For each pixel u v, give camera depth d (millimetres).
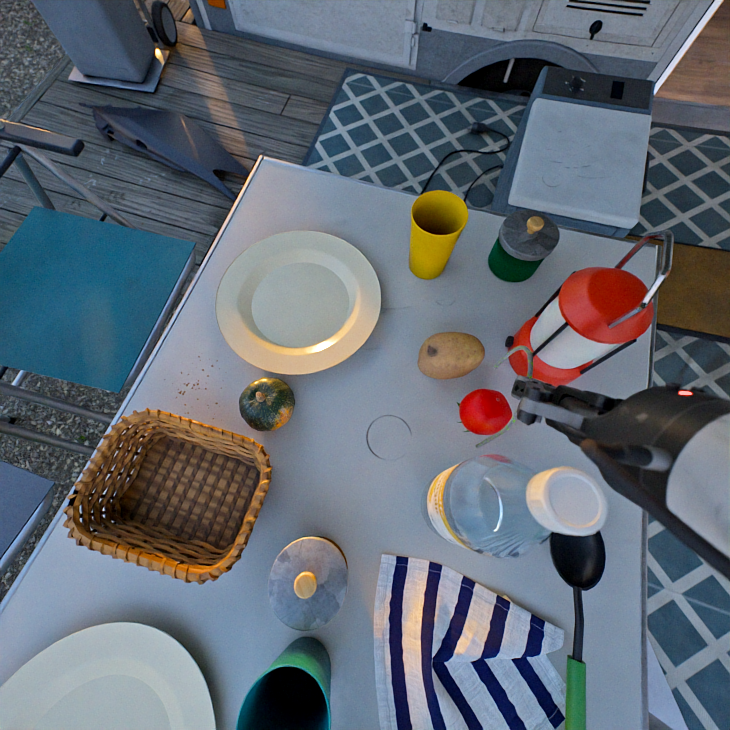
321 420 519
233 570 456
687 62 1823
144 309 883
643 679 419
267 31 1881
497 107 1749
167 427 478
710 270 1413
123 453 464
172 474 489
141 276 919
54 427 1246
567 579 437
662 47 1536
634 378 537
